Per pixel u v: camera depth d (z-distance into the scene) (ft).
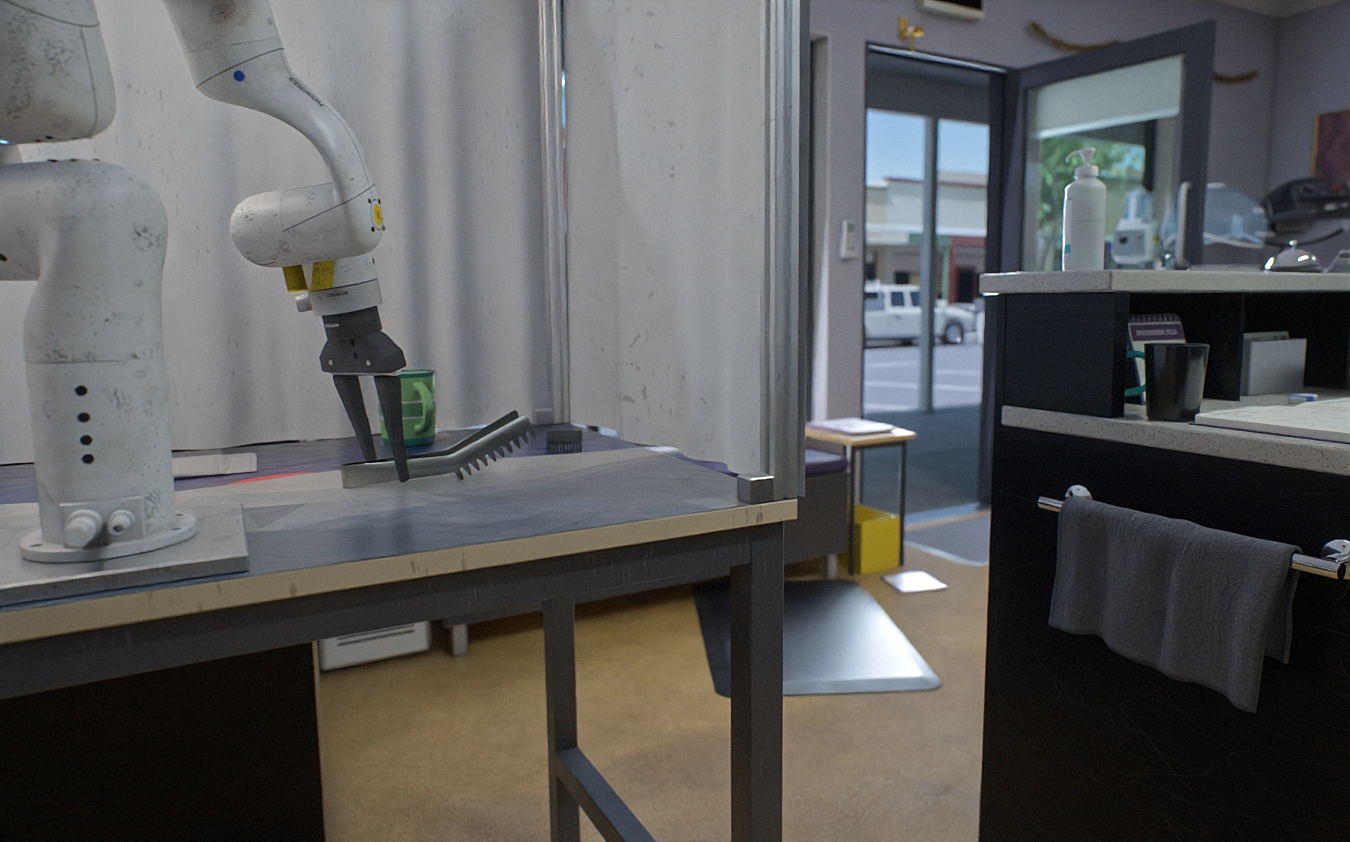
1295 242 5.105
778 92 2.811
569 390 4.931
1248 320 5.288
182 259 4.062
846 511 10.256
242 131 4.176
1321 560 2.905
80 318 2.142
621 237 4.213
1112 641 3.546
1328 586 3.064
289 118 2.525
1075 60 11.997
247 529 2.652
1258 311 5.263
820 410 11.934
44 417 2.167
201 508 2.724
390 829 5.465
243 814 5.011
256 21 2.461
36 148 3.752
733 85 3.308
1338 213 13.827
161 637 2.140
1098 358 3.798
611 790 4.610
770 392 2.946
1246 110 16.035
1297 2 15.818
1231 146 15.914
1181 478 3.504
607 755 6.349
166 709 4.762
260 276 4.284
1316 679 3.119
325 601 2.320
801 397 3.003
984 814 4.555
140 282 2.237
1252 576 3.063
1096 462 3.840
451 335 4.701
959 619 8.987
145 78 3.948
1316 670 3.117
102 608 2.045
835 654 7.981
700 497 3.035
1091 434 3.839
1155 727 3.674
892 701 7.163
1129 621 3.473
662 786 5.934
